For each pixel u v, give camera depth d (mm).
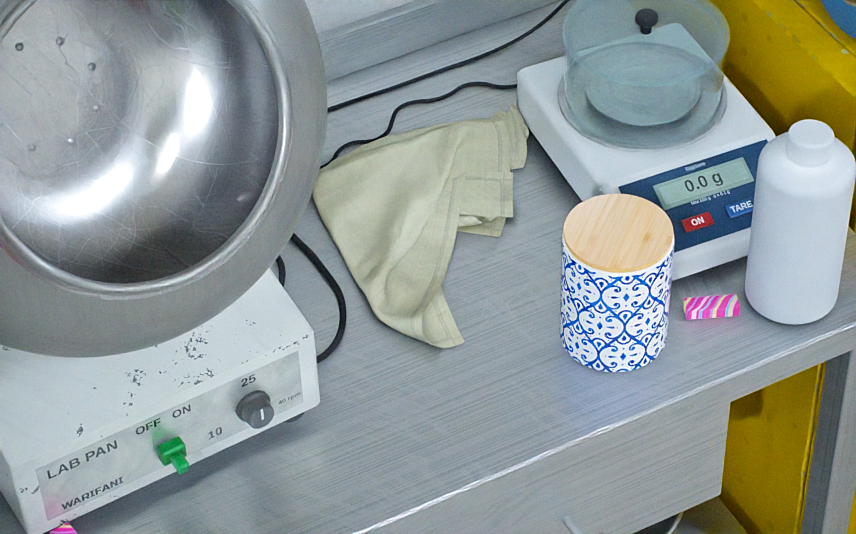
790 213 1959
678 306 2087
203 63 1863
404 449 1964
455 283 2118
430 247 2154
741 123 2167
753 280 2052
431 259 2141
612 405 1996
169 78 1865
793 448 2520
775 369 2051
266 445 1972
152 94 1864
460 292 2109
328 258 2149
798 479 2536
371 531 1904
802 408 2463
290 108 1673
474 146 2244
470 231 2170
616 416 1986
